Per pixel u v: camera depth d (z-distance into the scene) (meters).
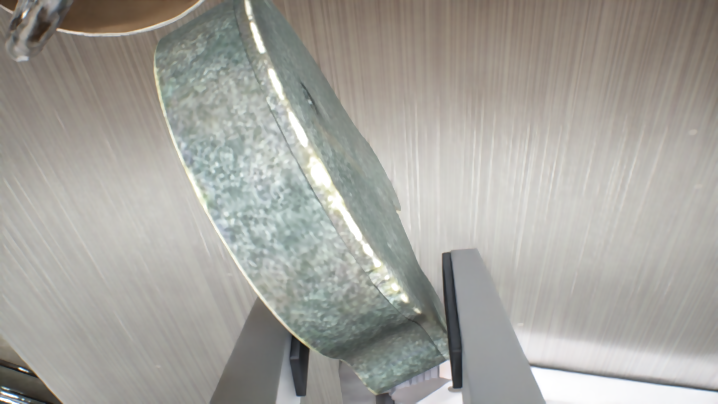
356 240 0.155
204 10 0.274
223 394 0.157
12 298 0.440
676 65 0.288
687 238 0.376
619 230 0.372
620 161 0.333
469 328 0.169
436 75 0.297
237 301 0.433
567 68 0.292
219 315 0.446
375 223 0.176
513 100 0.306
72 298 0.437
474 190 0.351
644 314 0.435
